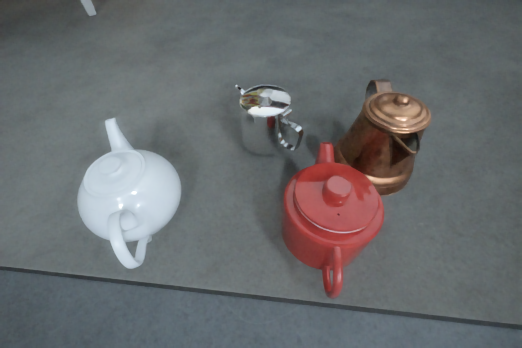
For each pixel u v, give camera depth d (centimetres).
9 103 70.7
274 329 32.5
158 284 37.0
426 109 36.3
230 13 100.0
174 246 40.3
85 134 59.6
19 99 71.6
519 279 33.7
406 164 39.1
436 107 56.2
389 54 71.7
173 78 72.4
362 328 31.8
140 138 57.2
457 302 32.6
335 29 84.2
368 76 65.7
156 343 32.5
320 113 57.9
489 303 32.2
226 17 97.7
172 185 36.3
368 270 35.8
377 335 31.3
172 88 69.2
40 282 38.6
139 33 94.4
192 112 61.8
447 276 34.6
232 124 57.9
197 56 79.7
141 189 32.7
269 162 49.8
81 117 64.0
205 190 46.8
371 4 95.0
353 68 68.6
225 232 41.2
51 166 53.8
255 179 47.5
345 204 30.0
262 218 42.2
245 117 45.5
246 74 70.8
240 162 50.4
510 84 59.3
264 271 36.8
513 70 62.6
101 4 119.2
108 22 103.9
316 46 77.9
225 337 32.3
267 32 86.7
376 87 41.0
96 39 94.0
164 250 40.0
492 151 47.4
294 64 72.2
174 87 69.4
